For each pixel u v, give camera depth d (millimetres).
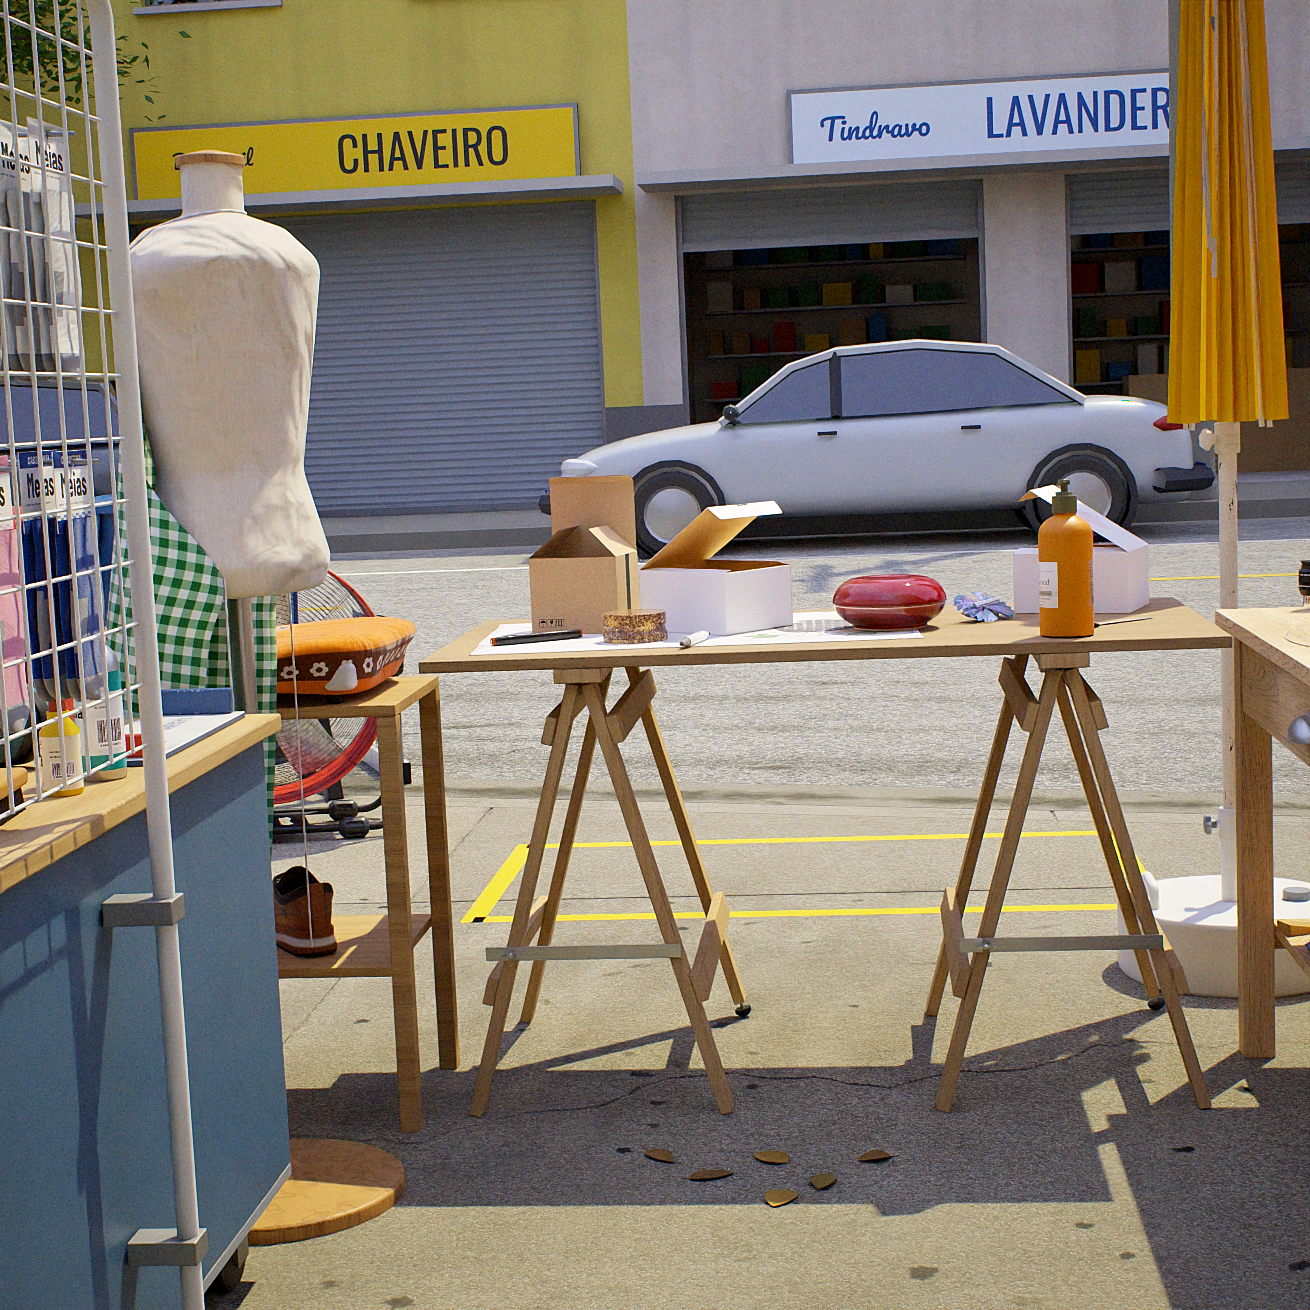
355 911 4803
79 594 2012
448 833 5637
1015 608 3574
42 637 2009
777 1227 2875
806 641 3301
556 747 3287
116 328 2086
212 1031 2499
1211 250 3873
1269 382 3828
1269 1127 3173
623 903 4766
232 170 2883
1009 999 3891
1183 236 3842
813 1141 3199
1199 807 5543
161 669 2815
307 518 2925
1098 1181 2989
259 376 2826
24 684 1876
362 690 3300
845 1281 2691
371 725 5754
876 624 3380
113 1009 2178
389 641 3337
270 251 2811
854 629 3443
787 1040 3704
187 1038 2408
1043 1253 2751
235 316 2784
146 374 2825
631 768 6508
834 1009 3877
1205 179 3880
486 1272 2769
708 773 6363
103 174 2070
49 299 1969
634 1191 3029
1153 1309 2571
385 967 3289
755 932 4457
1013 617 3524
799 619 3631
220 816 2556
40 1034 1987
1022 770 3235
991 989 3961
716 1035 3751
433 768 3564
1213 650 8683
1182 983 3239
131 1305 2203
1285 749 6338
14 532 1862
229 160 2870
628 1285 2708
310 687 3244
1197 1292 2613
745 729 7169
